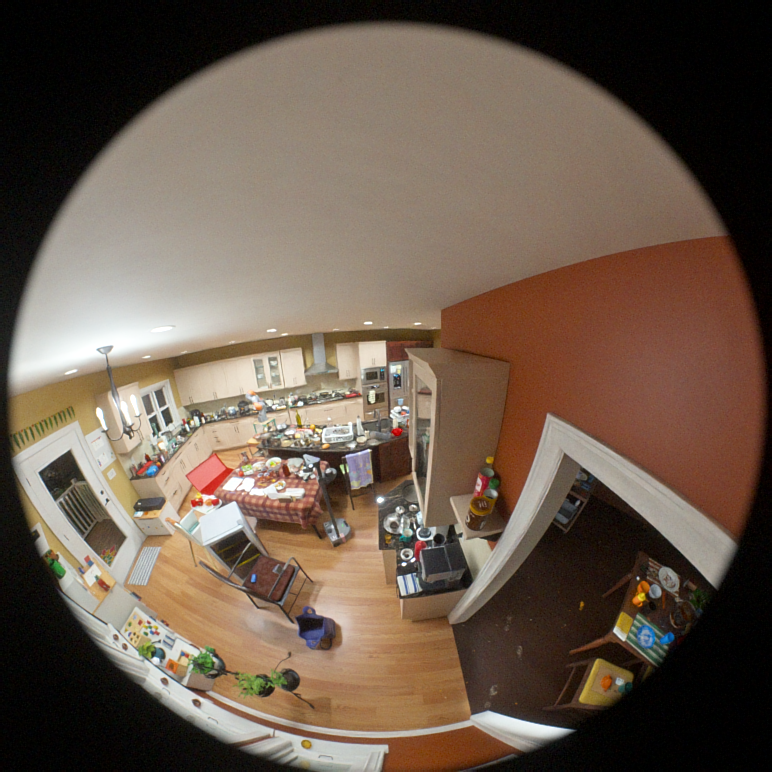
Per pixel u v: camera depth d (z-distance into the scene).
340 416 5.295
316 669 0.698
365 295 0.963
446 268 0.553
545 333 0.502
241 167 0.099
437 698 0.463
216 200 0.133
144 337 0.676
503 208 0.208
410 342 5.461
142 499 1.529
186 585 1.057
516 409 0.699
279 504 1.887
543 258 0.354
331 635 0.992
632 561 0.894
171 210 0.104
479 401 0.768
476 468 0.882
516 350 0.671
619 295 0.227
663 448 0.156
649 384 0.192
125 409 0.573
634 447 0.225
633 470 0.210
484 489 0.814
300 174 0.141
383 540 1.383
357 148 0.114
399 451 3.178
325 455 3.082
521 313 0.605
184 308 0.522
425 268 0.564
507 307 0.684
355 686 0.591
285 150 0.097
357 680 0.646
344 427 3.224
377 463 3.207
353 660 0.825
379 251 0.429
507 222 0.246
